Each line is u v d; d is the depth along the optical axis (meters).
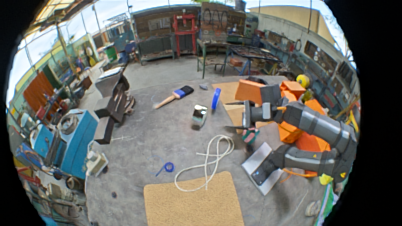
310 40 1.194
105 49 3.204
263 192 0.265
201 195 0.315
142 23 2.672
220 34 1.720
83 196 0.743
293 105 0.183
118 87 0.624
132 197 0.309
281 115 0.220
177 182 0.355
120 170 0.385
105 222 0.197
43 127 0.310
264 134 0.456
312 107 0.343
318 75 1.370
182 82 0.784
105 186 0.323
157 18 2.655
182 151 0.446
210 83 0.759
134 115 0.598
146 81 2.591
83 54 3.920
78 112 0.831
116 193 0.310
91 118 0.956
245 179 0.334
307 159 0.133
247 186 0.312
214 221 0.237
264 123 0.495
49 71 1.148
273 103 0.242
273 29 2.787
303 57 1.790
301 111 0.156
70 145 0.609
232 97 0.644
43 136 0.298
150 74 2.825
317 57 1.186
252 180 0.321
